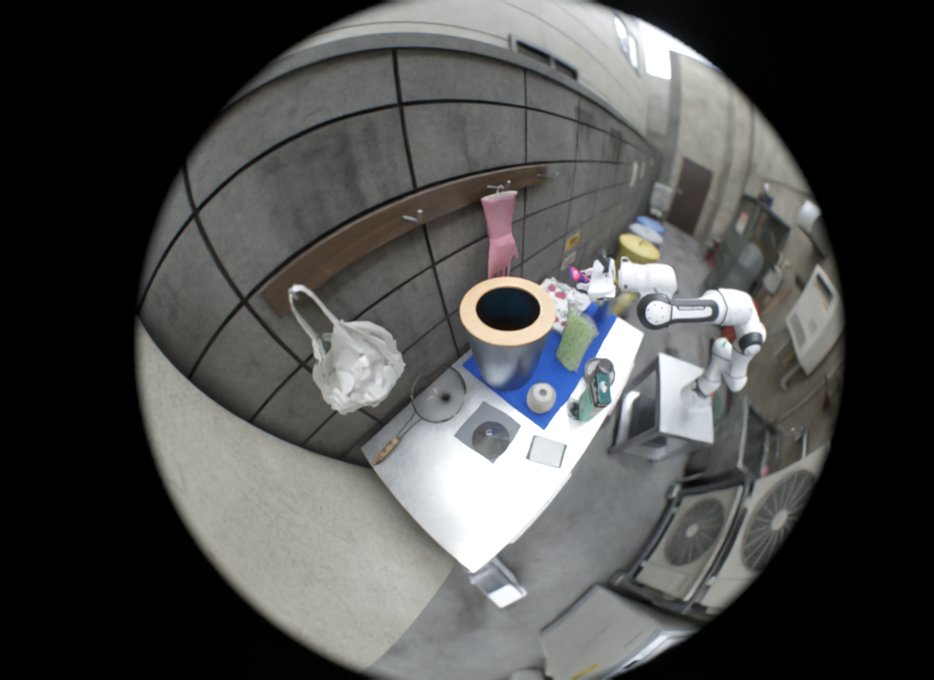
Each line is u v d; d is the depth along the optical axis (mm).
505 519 493
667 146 2478
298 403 385
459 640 410
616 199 1412
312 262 278
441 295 626
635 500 1008
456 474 582
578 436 631
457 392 726
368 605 127
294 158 151
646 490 1032
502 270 662
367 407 601
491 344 495
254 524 96
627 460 1195
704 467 843
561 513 1048
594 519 987
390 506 590
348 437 587
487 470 588
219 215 92
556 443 606
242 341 221
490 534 466
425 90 207
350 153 220
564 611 560
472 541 453
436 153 336
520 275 899
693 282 2389
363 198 297
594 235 1407
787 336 531
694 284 2359
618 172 1140
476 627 514
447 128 306
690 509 674
